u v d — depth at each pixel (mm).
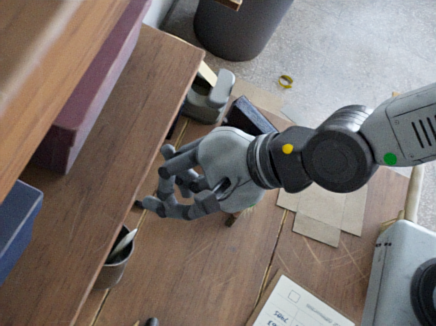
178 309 1035
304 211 1198
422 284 893
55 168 457
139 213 1102
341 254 1175
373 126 585
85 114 417
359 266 1173
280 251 1142
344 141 599
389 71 2721
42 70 71
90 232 446
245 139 693
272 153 650
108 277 973
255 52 2484
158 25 2330
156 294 1037
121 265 951
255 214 1167
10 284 413
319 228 1188
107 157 480
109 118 499
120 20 466
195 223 1123
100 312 997
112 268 943
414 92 593
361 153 595
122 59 498
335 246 1178
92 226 449
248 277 1099
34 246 430
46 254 430
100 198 462
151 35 554
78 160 472
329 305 1109
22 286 415
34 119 77
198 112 1216
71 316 414
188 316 1034
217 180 693
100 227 450
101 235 448
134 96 516
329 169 616
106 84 446
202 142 698
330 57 2663
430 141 563
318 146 613
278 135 667
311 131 675
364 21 2839
